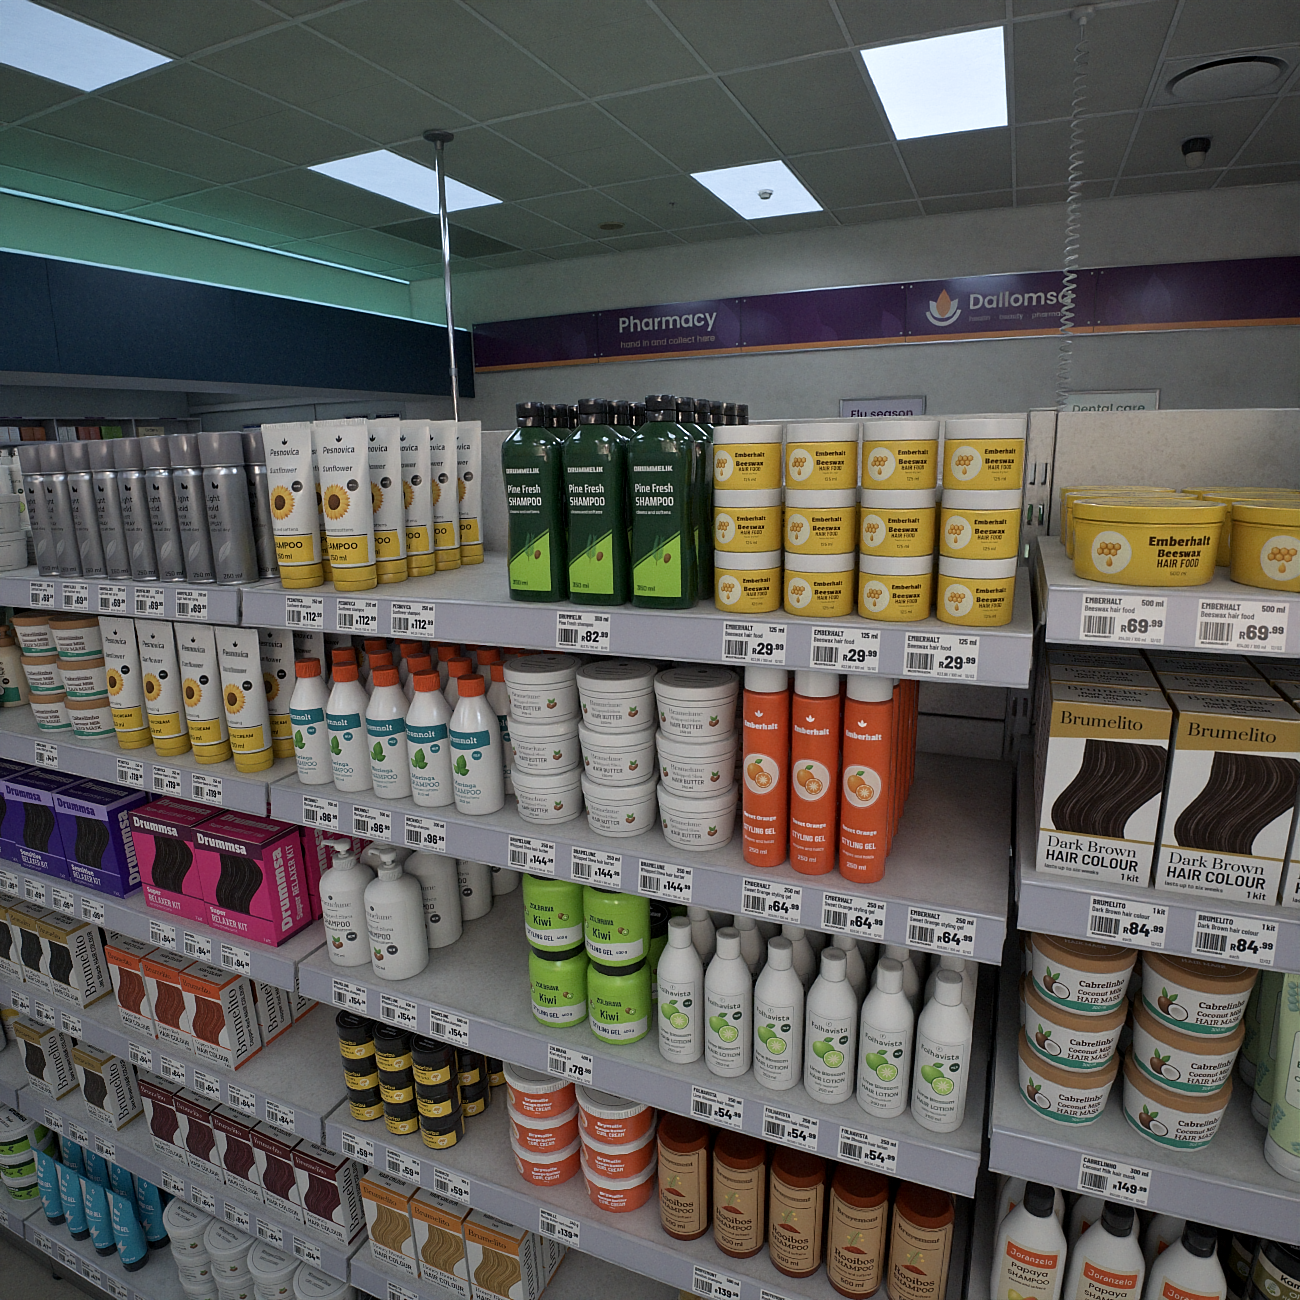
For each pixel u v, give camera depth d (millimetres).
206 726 1152
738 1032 911
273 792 1085
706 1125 1002
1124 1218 786
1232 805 660
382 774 1027
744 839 852
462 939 1208
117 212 5052
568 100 3757
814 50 3307
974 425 674
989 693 1099
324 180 4724
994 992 1160
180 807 1281
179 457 1046
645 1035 993
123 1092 1548
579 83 3580
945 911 758
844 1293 931
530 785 938
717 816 871
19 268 4014
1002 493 682
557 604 864
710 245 6482
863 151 4509
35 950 1496
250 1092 1278
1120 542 657
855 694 769
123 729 1224
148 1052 1374
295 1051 1365
